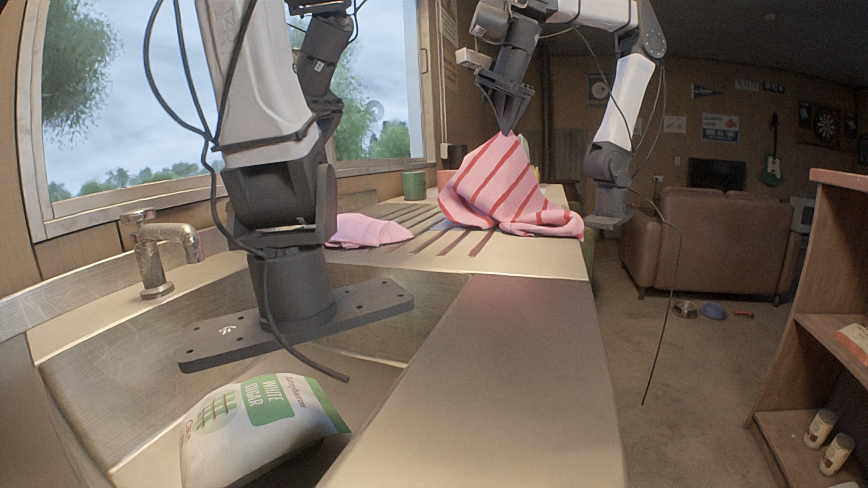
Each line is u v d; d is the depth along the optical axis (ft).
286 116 0.613
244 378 1.341
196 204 1.555
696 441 3.082
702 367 4.392
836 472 1.573
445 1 5.036
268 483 0.821
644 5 1.492
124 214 0.914
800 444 2.187
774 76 8.758
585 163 1.969
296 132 0.626
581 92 12.100
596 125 12.304
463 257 1.388
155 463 0.798
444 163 5.524
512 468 0.406
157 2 0.363
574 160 12.930
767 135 9.655
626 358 4.970
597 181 2.016
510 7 1.486
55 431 0.344
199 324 0.765
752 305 6.027
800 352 2.527
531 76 12.585
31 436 0.299
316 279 0.762
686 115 10.834
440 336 0.775
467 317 0.863
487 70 1.711
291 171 0.668
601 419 0.476
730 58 9.106
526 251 1.429
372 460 0.430
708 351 4.760
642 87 1.713
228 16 0.452
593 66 11.593
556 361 0.646
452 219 1.954
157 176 75.172
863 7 2.454
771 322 5.197
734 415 3.282
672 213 6.115
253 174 0.697
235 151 0.626
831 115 7.632
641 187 12.379
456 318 0.861
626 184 1.825
